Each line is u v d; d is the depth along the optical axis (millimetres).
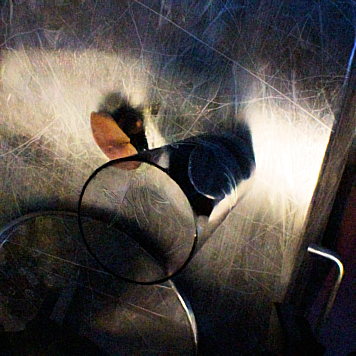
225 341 595
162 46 557
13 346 227
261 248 561
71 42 592
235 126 547
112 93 587
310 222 552
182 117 564
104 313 642
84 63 592
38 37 605
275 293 565
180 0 542
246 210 559
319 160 524
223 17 530
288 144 532
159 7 551
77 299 266
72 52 594
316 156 524
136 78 574
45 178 637
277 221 550
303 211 539
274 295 565
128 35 568
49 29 599
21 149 641
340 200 1202
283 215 546
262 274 566
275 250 556
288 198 541
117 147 558
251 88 534
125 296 628
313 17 501
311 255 689
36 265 664
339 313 1439
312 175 529
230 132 550
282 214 547
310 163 527
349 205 1378
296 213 541
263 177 546
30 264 667
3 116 641
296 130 526
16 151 644
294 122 525
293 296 658
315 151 524
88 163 613
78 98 602
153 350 628
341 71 501
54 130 620
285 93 523
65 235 640
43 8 596
